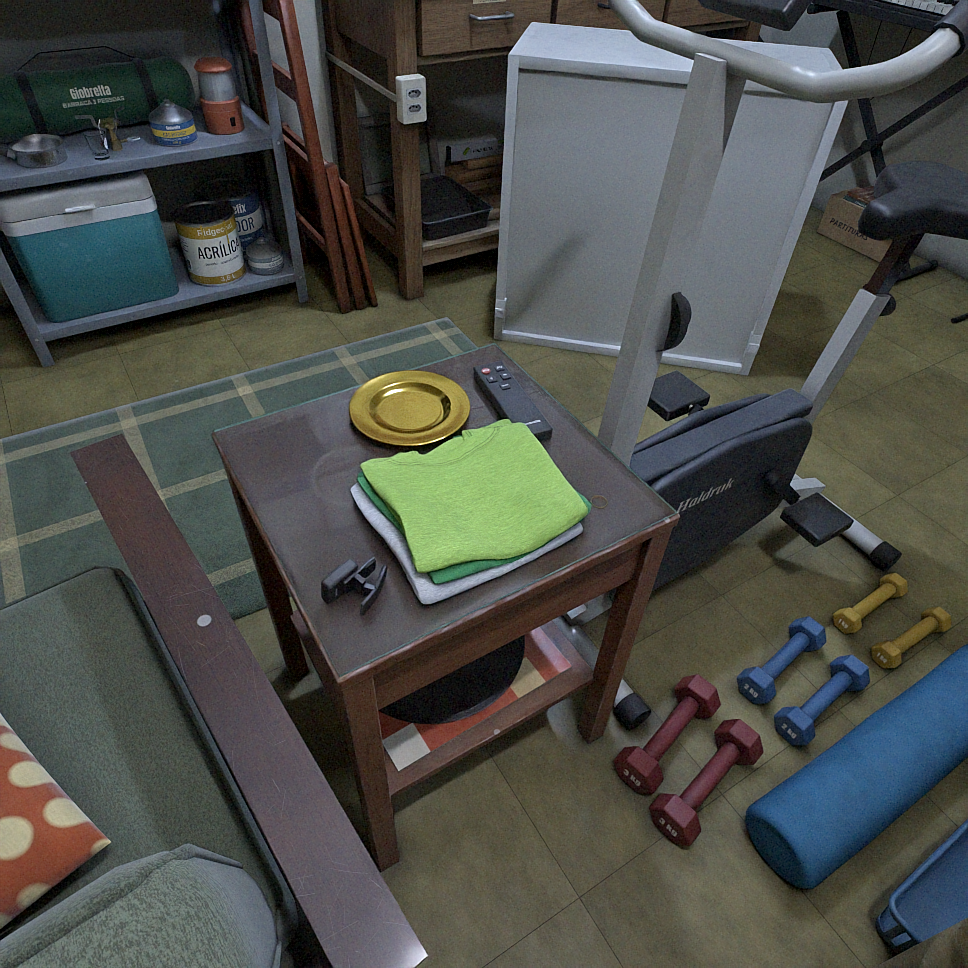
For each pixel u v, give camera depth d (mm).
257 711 660
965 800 1178
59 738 765
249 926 334
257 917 418
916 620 1440
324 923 561
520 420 913
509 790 1163
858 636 1407
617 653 1019
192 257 2044
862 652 1380
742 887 1071
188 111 1824
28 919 653
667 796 1109
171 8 1895
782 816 1042
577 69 1594
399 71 1814
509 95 1659
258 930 375
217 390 1896
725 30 2672
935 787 1192
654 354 937
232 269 2096
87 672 818
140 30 1889
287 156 2059
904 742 1131
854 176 2750
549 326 2085
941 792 1187
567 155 1743
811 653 1374
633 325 906
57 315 1914
